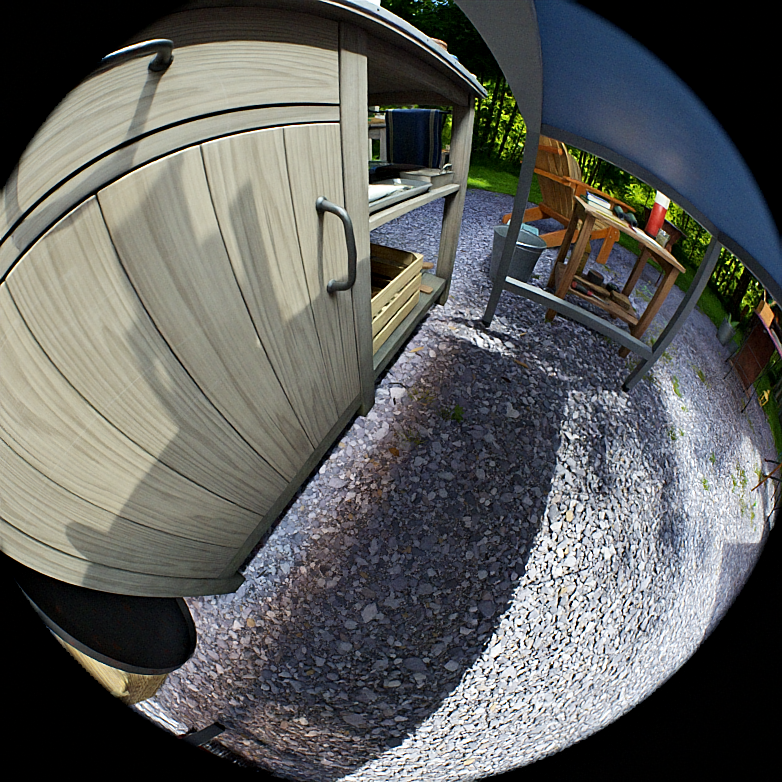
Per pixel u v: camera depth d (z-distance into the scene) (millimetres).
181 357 191
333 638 353
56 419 81
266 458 373
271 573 454
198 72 57
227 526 326
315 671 289
